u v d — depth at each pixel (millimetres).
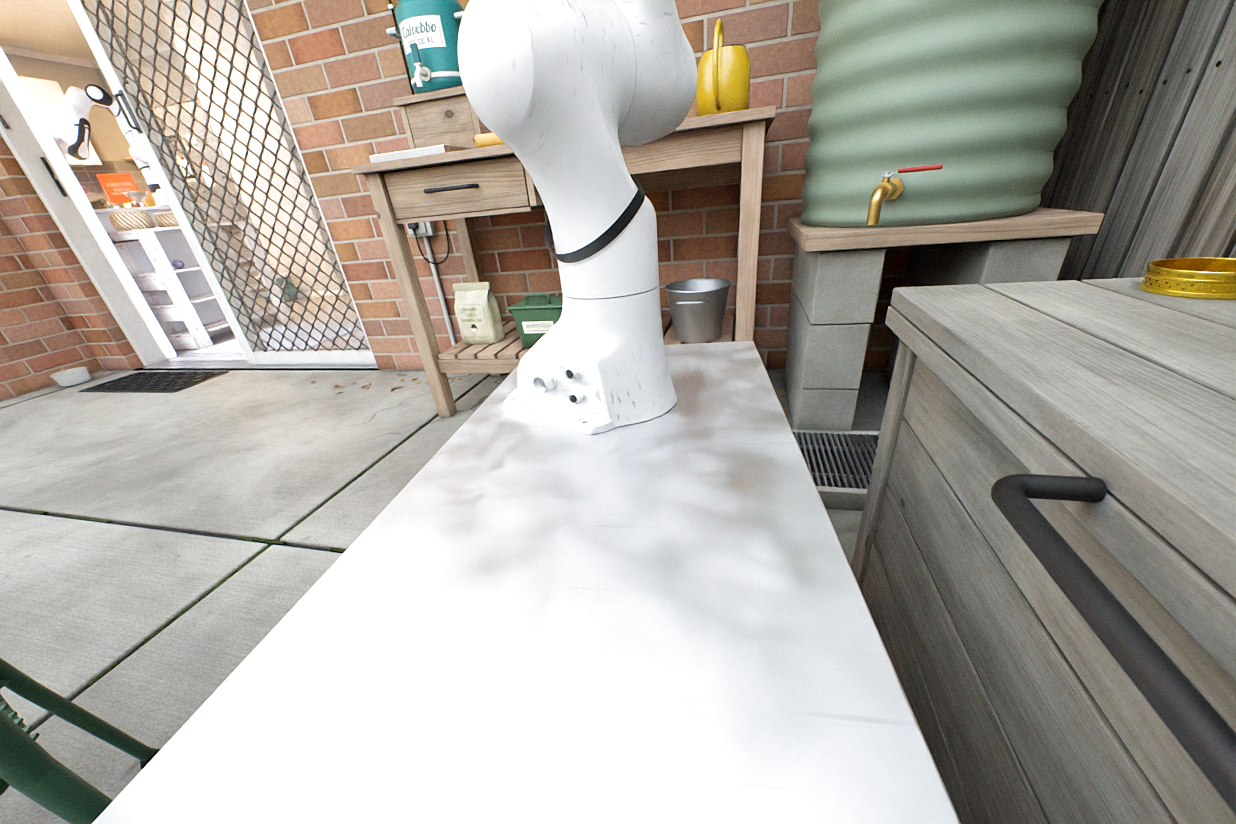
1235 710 173
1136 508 196
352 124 1741
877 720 219
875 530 613
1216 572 162
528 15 322
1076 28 814
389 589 325
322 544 1096
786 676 242
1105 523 209
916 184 943
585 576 319
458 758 221
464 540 365
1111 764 228
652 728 225
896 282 1558
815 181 1121
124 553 1135
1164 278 398
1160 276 401
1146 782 211
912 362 499
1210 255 783
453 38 1333
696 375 633
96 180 4980
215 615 922
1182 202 834
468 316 1612
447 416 1692
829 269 1060
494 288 1927
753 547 328
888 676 237
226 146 1990
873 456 1121
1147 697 135
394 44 1576
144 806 215
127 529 1229
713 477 411
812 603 281
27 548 1193
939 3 816
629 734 223
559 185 413
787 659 250
